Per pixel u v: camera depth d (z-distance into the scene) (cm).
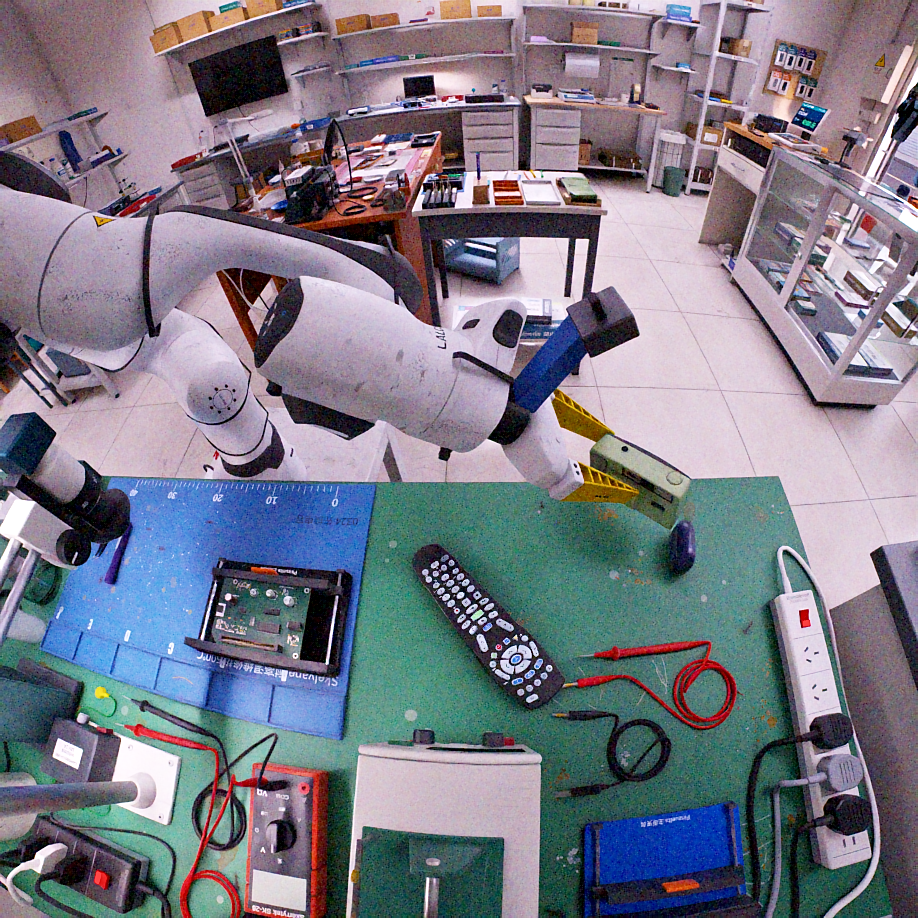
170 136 305.8
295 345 24.0
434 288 143.9
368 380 26.4
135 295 23.6
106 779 30.7
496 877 18.2
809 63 219.3
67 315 20.9
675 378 171.1
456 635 44.4
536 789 22.3
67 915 22.2
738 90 258.6
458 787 22.7
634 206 296.3
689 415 158.1
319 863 27.4
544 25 242.6
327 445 86.7
